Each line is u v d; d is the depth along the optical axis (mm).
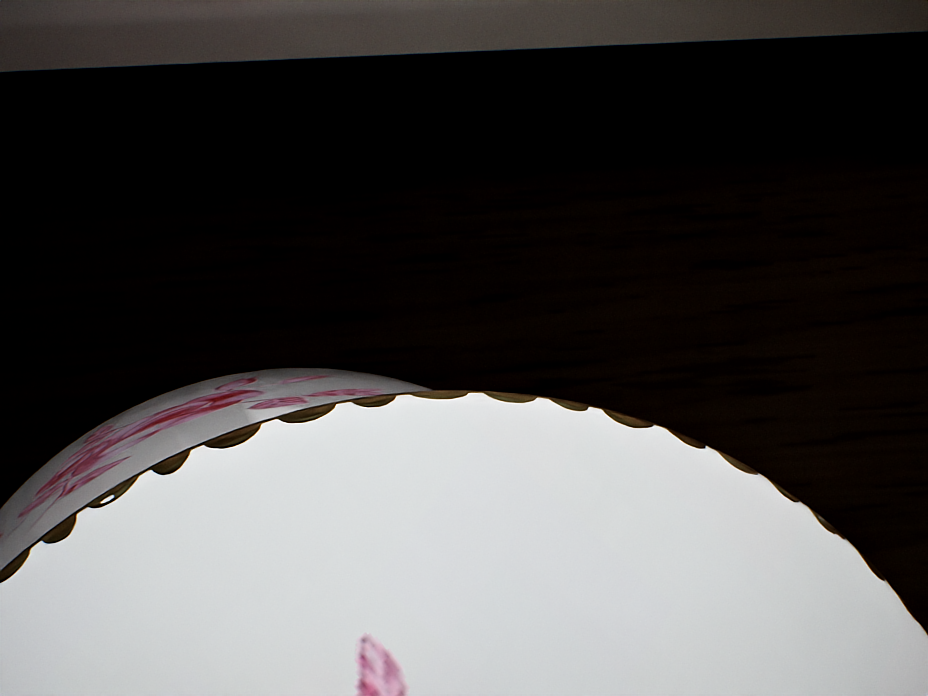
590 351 272
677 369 273
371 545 93
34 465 270
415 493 95
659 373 272
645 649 95
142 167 316
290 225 273
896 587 271
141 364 271
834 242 274
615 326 273
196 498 94
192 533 93
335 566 93
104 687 91
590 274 273
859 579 104
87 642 92
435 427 97
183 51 134
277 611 92
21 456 270
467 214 273
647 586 96
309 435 96
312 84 267
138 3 125
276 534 93
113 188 273
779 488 103
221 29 129
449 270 273
